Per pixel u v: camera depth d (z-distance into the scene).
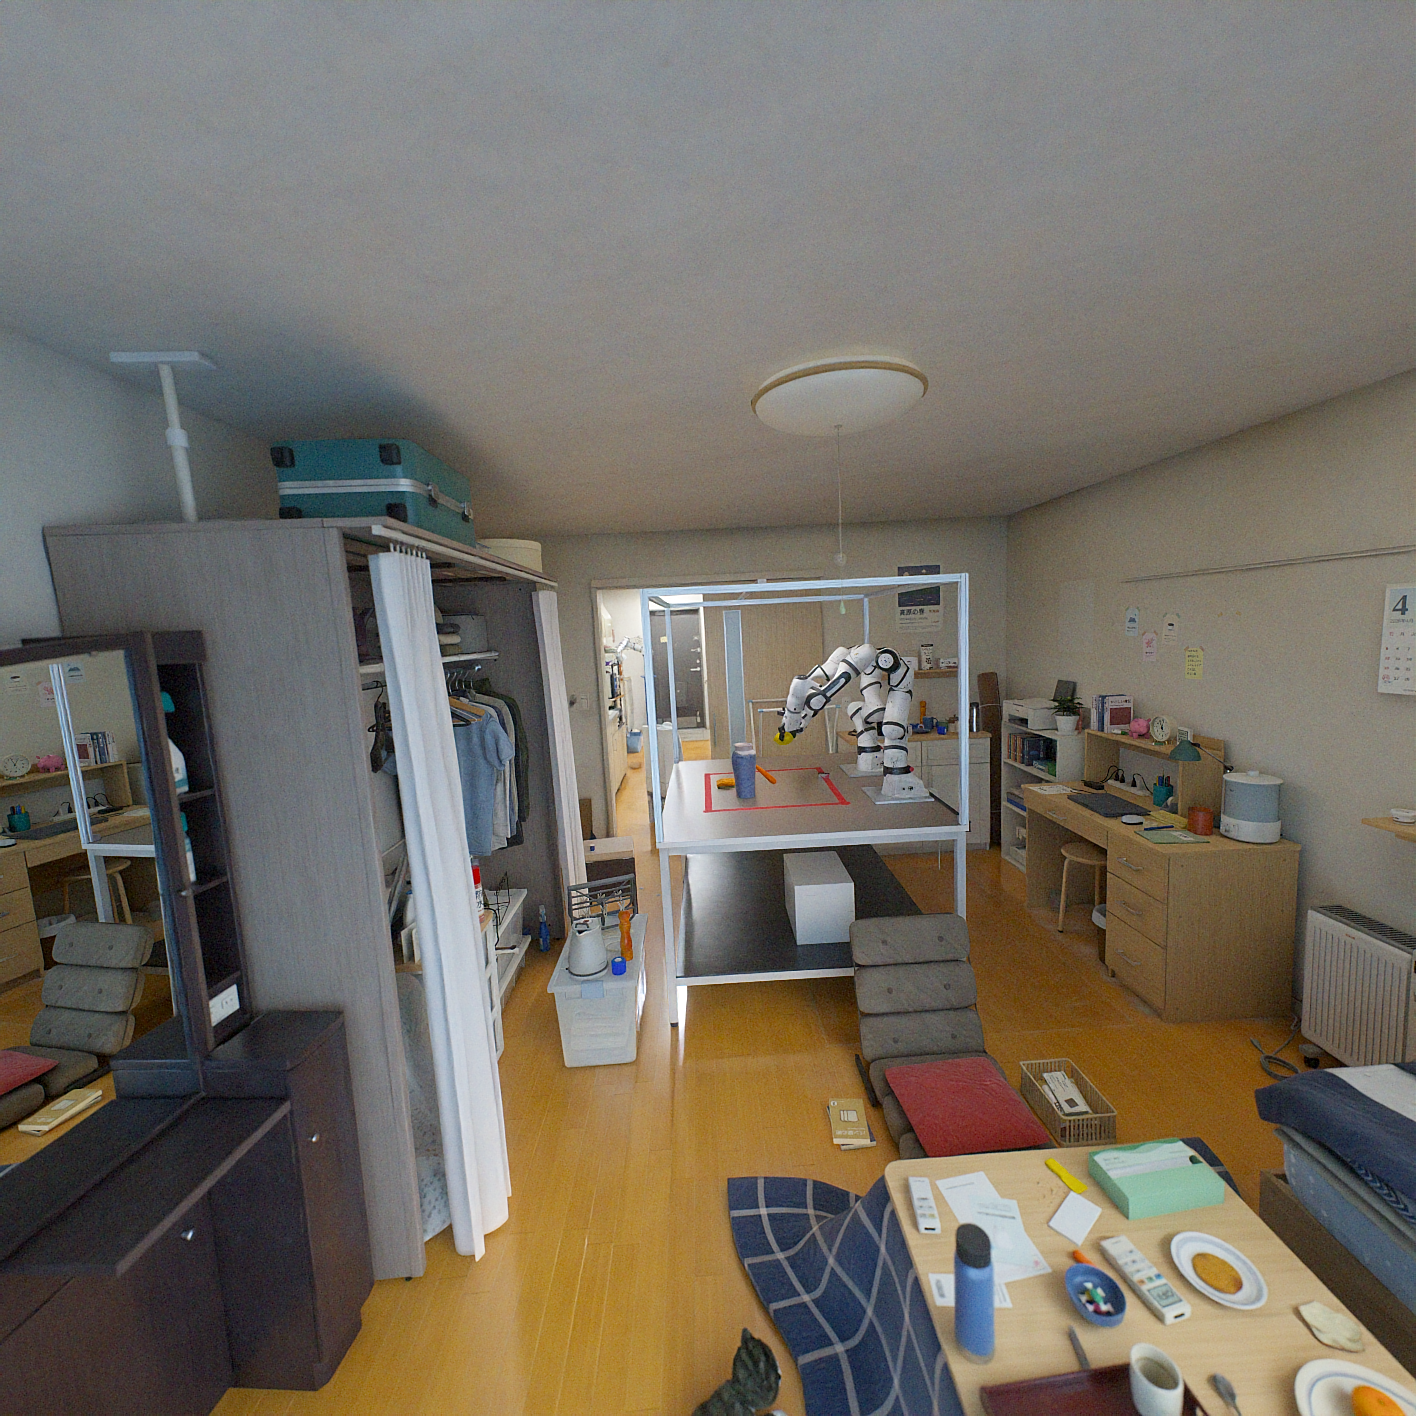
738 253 1.249
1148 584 3.359
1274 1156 2.000
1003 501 4.181
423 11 0.752
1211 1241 1.326
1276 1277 1.272
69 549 1.476
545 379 1.812
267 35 0.776
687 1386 1.469
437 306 1.395
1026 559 4.548
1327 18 0.831
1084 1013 2.720
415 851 1.645
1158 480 3.254
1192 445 2.976
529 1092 2.410
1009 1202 1.441
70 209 1.062
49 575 1.488
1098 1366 1.135
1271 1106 1.518
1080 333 1.697
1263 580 2.696
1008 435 2.627
